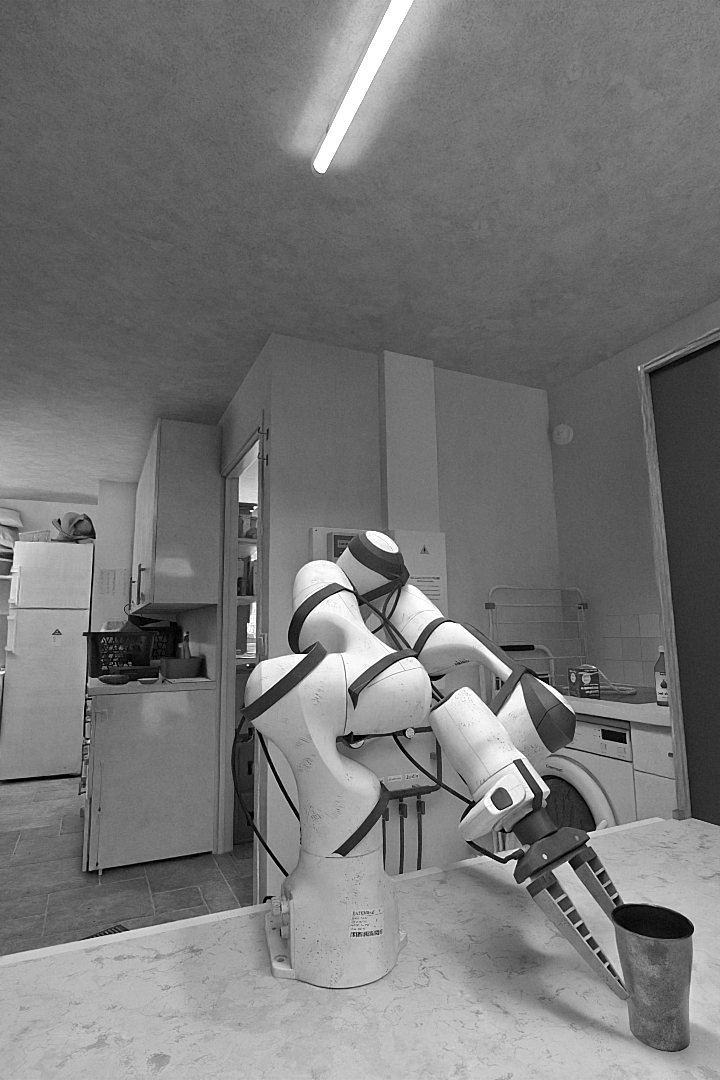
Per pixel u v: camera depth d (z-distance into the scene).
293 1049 0.566
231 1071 0.538
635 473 2.507
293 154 1.498
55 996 0.652
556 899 0.623
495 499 2.783
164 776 2.897
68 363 2.642
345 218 1.740
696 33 1.190
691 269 2.007
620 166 1.549
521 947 0.745
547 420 3.012
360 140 1.458
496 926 0.801
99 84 1.288
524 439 2.922
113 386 2.900
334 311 2.253
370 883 0.710
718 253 1.919
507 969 0.697
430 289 2.115
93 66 1.246
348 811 0.712
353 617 0.861
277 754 2.155
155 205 1.670
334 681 0.737
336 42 1.207
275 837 2.106
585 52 1.233
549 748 0.797
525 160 1.527
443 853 2.386
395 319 2.318
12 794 4.109
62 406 3.141
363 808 0.720
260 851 2.162
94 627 4.487
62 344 2.466
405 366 2.597
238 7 1.132
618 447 2.598
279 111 1.370
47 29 1.163
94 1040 0.580
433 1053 0.558
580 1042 0.568
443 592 2.443
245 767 3.174
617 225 1.782
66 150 1.467
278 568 2.265
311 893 0.705
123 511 4.707
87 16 1.140
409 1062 0.547
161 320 2.294
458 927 0.800
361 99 1.302
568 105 1.363
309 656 0.747
